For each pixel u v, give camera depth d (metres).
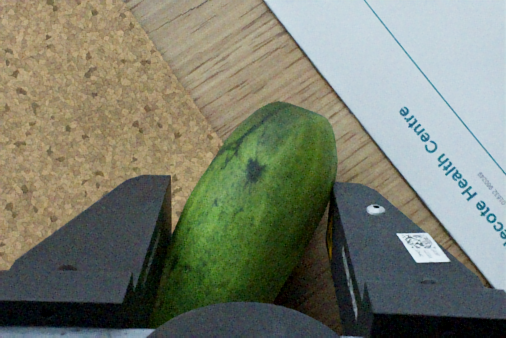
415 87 0.256
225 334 0.119
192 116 0.249
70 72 0.248
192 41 0.255
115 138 0.247
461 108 0.256
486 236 0.251
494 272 0.250
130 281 0.151
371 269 0.171
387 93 0.255
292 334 0.122
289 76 0.255
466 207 0.252
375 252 0.179
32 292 0.145
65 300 0.142
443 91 0.256
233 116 0.253
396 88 0.255
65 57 0.249
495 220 0.252
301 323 0.126
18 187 0.243
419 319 0.143
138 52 0.251
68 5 0.251
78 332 0.144
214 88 0.253
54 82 0.248
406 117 0.255
